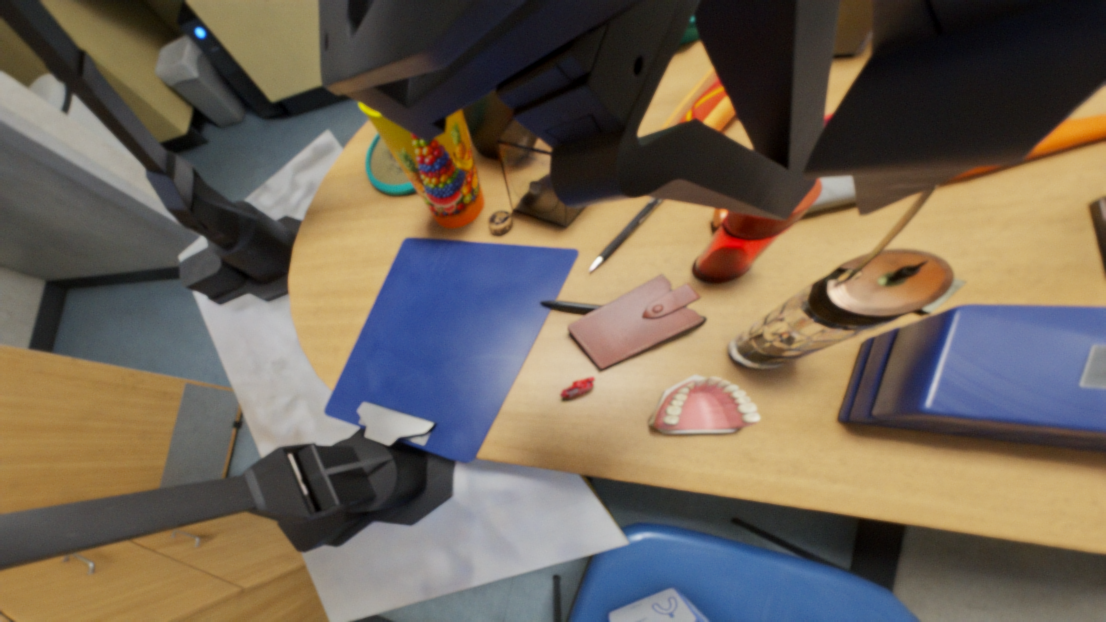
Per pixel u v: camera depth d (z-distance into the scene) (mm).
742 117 67
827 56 56
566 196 68
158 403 1190
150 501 207
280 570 825
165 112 1628
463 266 327
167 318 1785
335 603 436
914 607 612
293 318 406
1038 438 173
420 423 315
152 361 1793
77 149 930
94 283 2037
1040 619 458
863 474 213
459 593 1064
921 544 623
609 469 265
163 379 1190
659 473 253
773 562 422
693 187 66
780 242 241
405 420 321
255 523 1145
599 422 271
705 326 252
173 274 1727
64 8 1293
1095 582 419
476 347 313
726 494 237
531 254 303
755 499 232
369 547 426
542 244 304
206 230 420
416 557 402
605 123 51
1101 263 187
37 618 549
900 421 189
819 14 51
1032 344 155
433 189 286
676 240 265
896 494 206
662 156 57
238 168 1701
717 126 242
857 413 204
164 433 1227
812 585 406
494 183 328
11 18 231
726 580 436
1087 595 423
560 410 283
